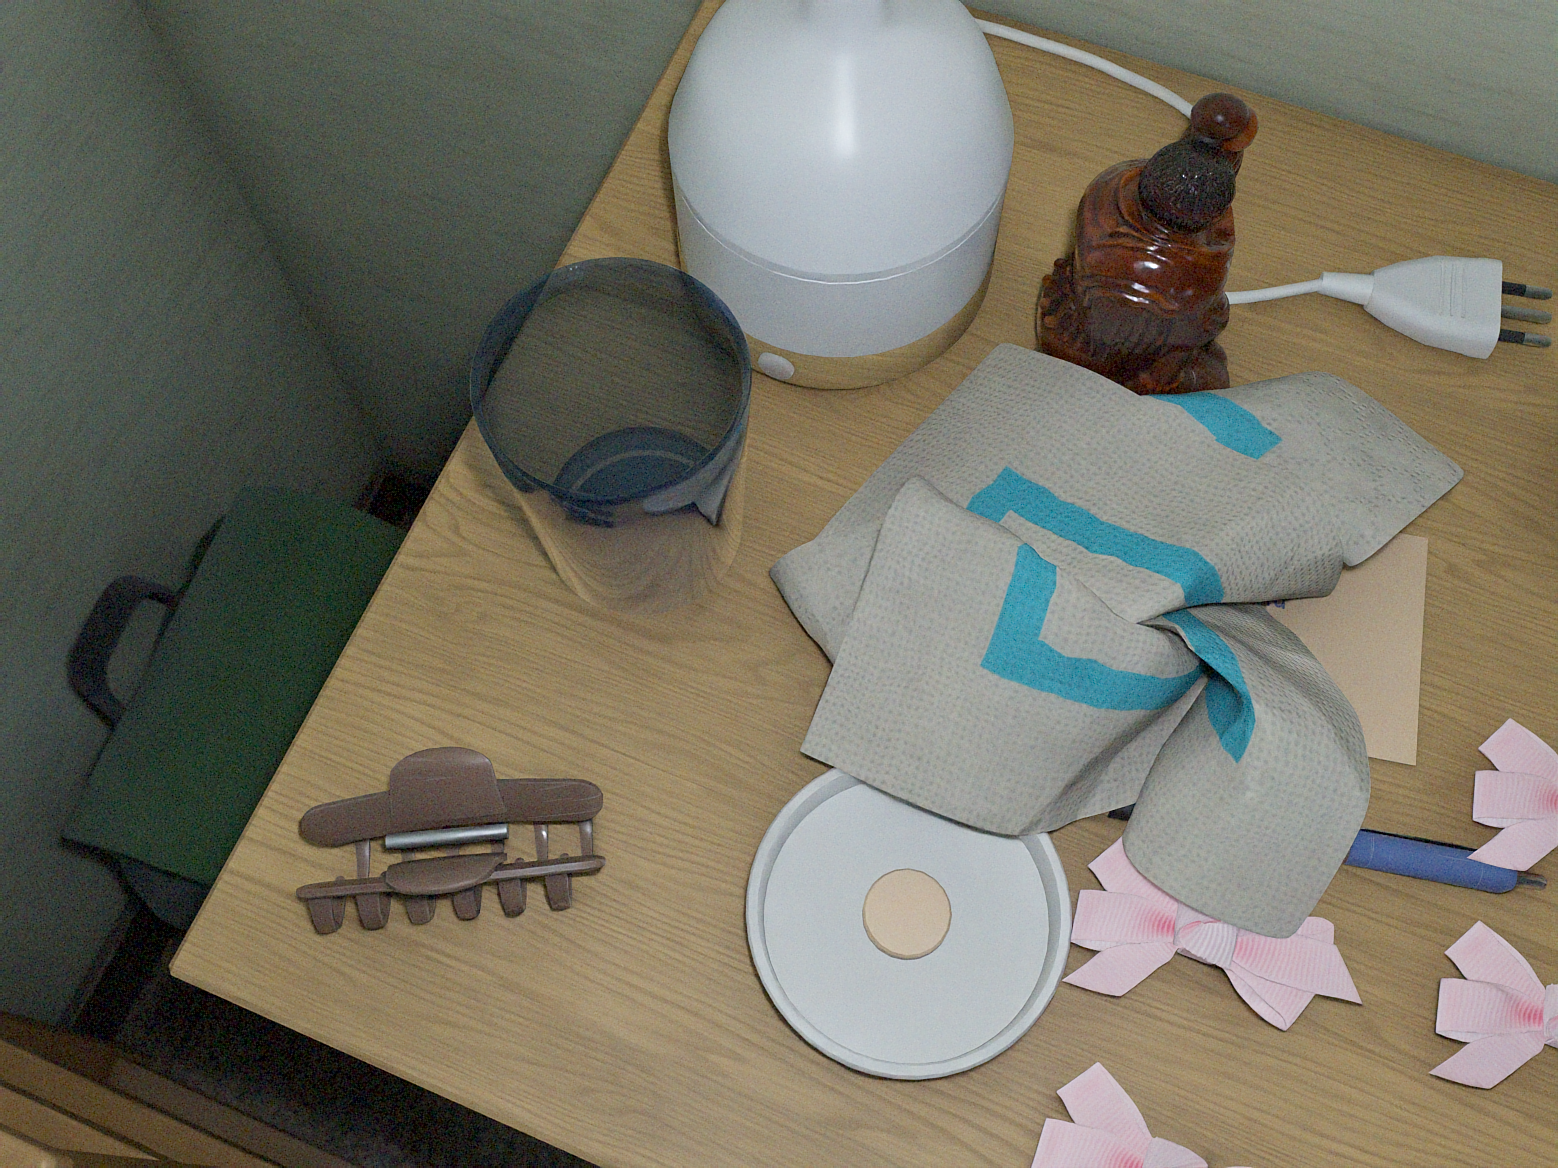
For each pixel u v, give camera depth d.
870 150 0.417
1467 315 0.499
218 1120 1.079
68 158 0.796
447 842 0.421
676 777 0.456
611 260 0.528
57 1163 0.457
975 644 0.420
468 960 0.436
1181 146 0.416
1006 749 0.419
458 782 0.422
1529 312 0.505
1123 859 0.431
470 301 0.957
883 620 0.436
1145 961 0.419
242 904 0.443
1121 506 0.444
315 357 1.112
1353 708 0.422
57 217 0.804
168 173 0.878
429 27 0.722
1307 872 0.409
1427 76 0.524
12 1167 0.454
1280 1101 0.419
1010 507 0.451
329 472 1.196
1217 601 0.433
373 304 1.017
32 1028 0.973
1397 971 0.432
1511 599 0.476
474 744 0.461
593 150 0.759
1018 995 0.425
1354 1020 0.427
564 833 0.450
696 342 0.515
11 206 0.770
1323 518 0.438
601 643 0.473
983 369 0.496
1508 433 0.499
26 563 0.881
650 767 0.458
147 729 0.843
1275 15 0.526
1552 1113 0.417
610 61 0.691
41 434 0.853
